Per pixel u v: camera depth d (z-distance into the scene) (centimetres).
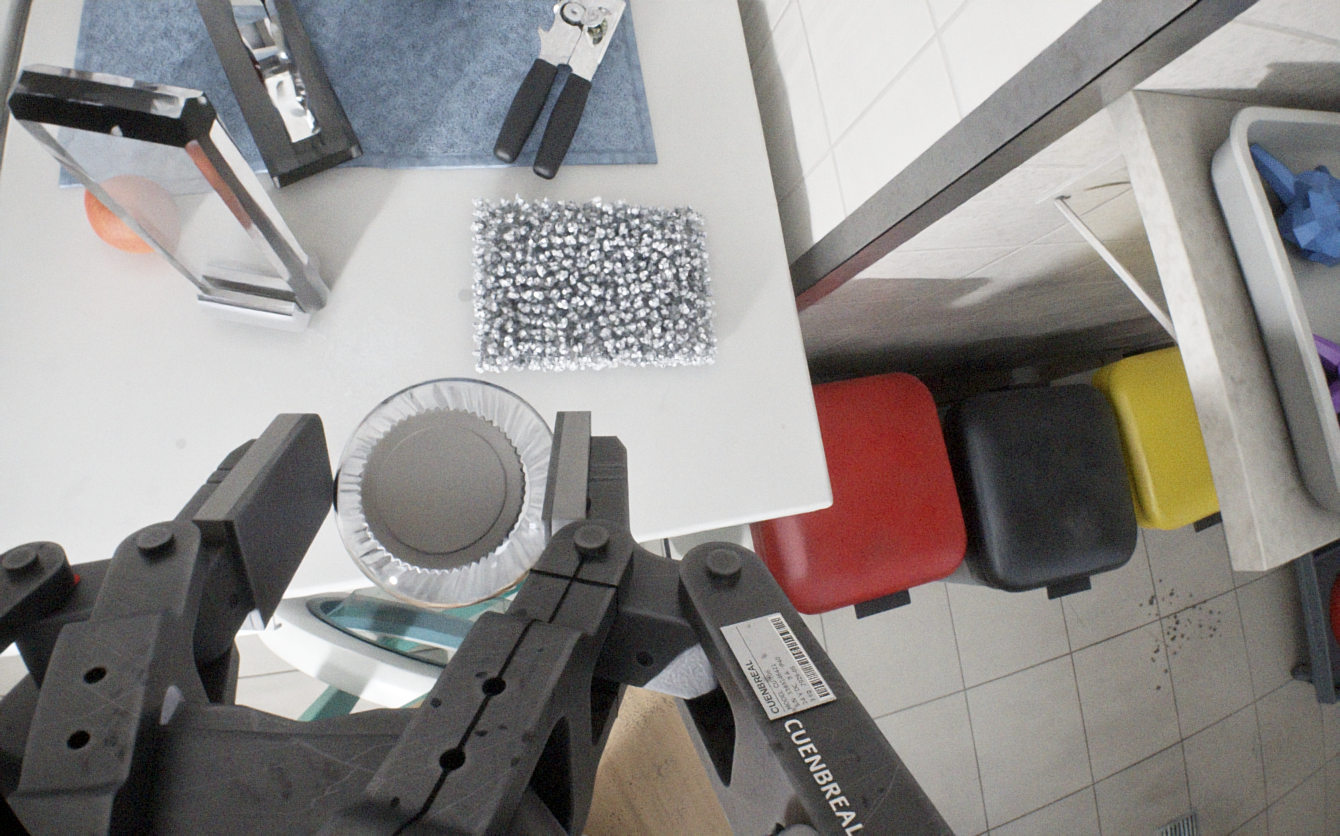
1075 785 145.2
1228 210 33.0
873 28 50.2
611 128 57.6
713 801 51.7
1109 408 103.1
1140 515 104.5
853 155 54.3
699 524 51.9
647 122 58.6
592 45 56.9
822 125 58.5
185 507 10.9
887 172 50.2
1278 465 30.9
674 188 58.3
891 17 48.0
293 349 47.2
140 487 42.3
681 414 53.6
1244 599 171.2
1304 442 30.3
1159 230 33.6
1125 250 68.4
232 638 10.2
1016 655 149.0
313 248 49.2
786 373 56.9
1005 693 146.1
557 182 55.5
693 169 59.2
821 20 57.0
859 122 53.1
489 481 12.0
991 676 146.2
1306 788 163.5
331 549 44.8
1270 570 176.3
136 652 7.0
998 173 42.8
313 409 46.6
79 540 40.4
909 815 6.4
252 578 10.6
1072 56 33.7
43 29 47.0
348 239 50.0
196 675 8.2
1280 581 176.5
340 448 46.5
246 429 45.1
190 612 8.5
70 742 5.8
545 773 8.2
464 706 6.8
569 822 8.3
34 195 44.3
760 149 61.5
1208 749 157.1
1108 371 109.2
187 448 43.7
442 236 52.0
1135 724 153.1
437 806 5.8
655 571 10.3
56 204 44.7
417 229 51.6
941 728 140.3
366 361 48.3
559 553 9.8
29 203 44.1
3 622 7.6
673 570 10.3
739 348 56.3
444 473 11.8
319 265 47.9
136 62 48.2
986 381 164.2
